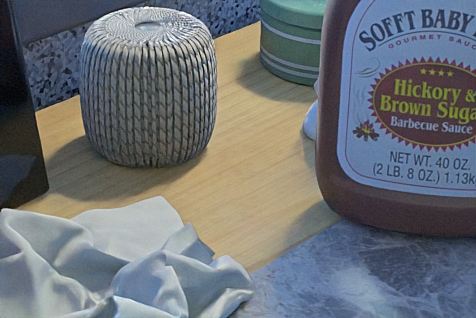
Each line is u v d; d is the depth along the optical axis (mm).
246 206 667
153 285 567
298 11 776
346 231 645
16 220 599
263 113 764
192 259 573
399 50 593
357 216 635
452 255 626
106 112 684
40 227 602
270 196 676
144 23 700
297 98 783
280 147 726
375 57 598
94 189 680
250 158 713
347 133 619
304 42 784
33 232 600
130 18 703
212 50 694
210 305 576
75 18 765
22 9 731
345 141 621
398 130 608
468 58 588
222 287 585
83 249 598
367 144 616
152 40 676
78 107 768
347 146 622
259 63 829
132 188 682
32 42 748
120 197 673
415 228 627
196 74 681
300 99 782
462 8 581
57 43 788
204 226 648
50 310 579
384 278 608
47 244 601
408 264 619
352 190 628
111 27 692
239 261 620
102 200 670
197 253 597
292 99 782
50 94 798
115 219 648
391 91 601
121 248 623
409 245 634
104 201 669
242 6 910
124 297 576
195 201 671
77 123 749
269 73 815
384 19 591
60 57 794
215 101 707
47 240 601
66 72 802
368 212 630
